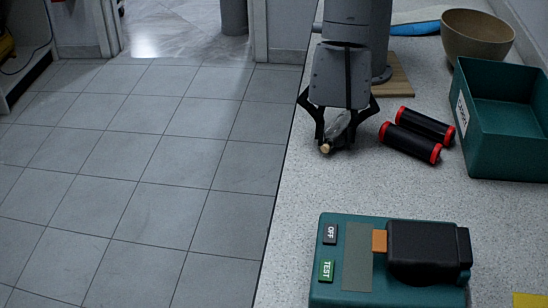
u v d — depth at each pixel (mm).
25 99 2543
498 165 723
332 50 718
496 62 861
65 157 2125
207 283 1602
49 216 1833
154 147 2169
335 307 540
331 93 745
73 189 1958
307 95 770
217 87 2545
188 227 1799
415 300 531
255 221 1821
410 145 779
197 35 3045
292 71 2659
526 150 694
